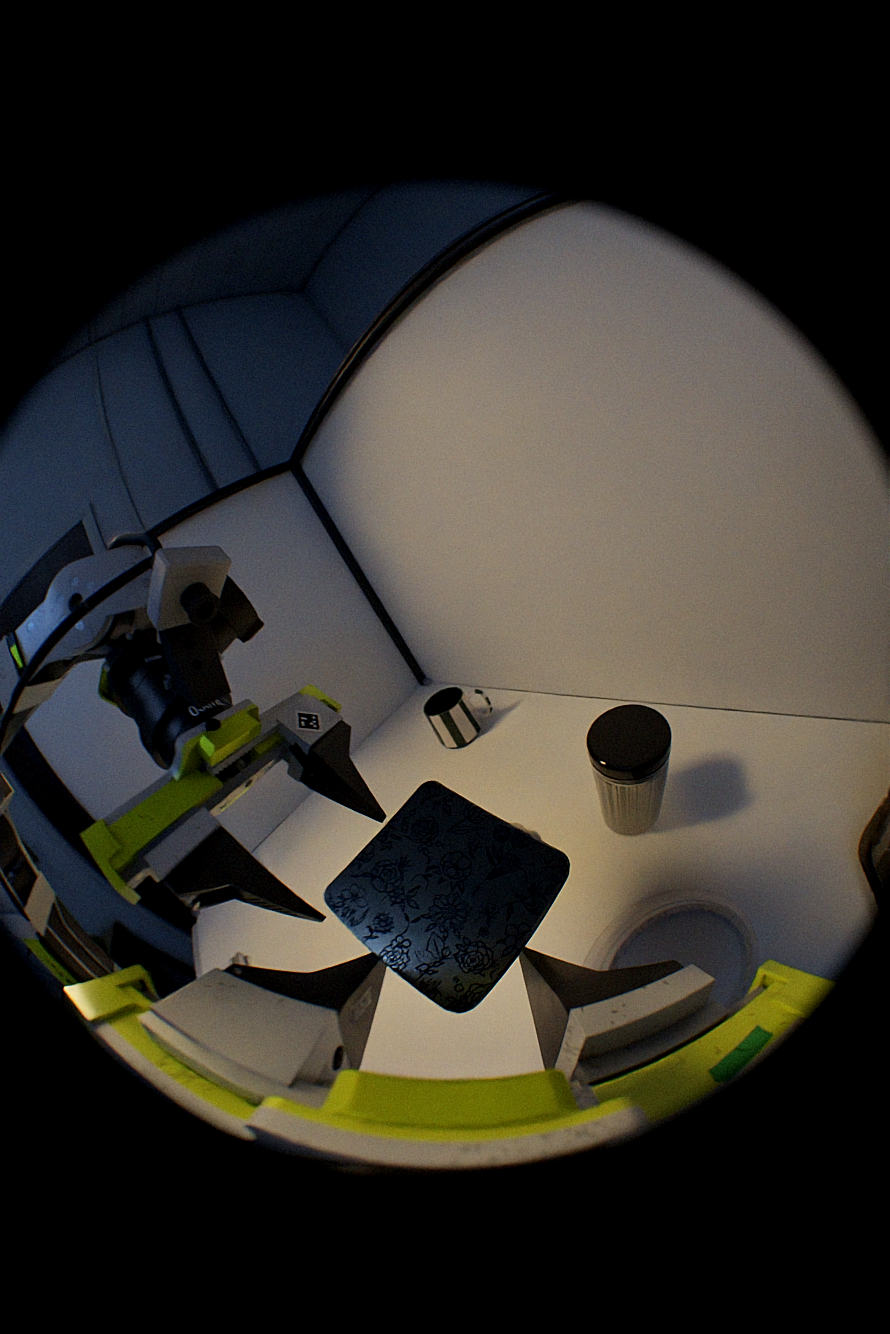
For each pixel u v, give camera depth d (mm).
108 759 332
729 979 57
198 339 439
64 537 386
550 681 509
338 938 292
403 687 791
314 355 863
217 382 624
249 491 491
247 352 644
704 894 146
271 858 488
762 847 138
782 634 177
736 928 86
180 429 604
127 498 540
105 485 460
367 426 371
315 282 550
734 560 189
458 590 515
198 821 88
